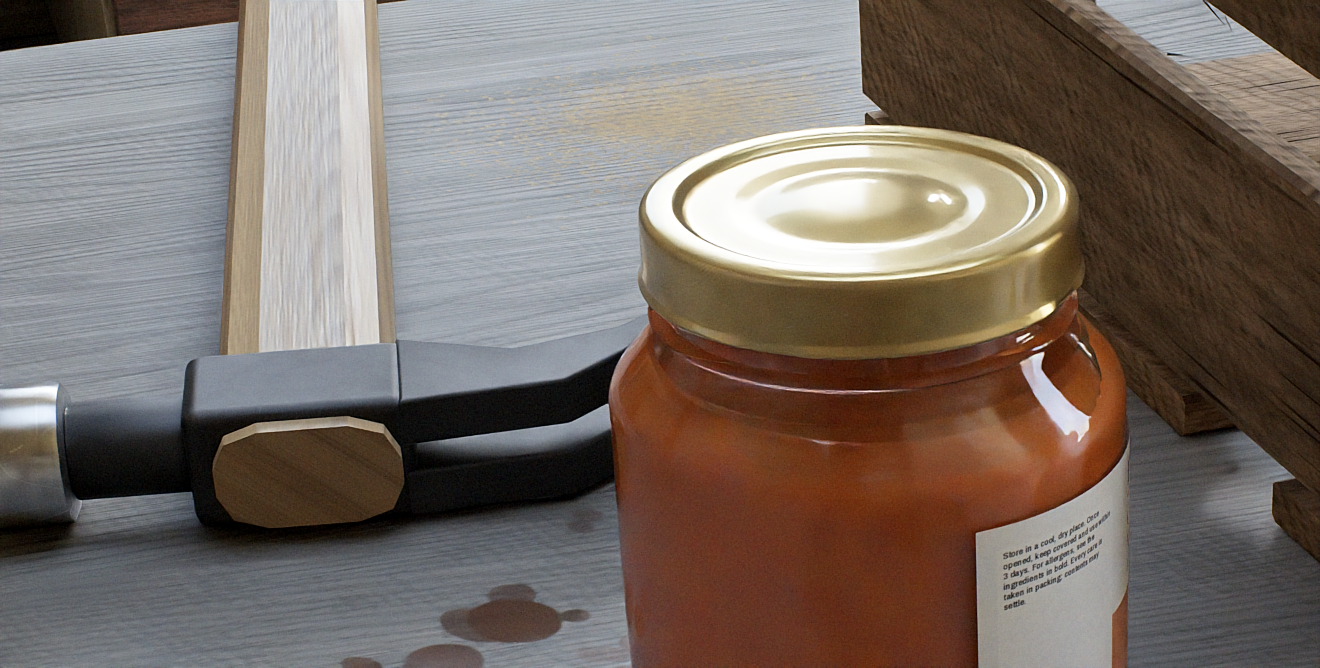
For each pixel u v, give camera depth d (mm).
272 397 591
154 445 593
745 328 463
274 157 703
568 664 553
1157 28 811
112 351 673
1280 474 601
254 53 767
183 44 834
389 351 606
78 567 591
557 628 564
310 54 761
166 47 832
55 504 592
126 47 834
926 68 703
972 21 672
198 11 1897
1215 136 573
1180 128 586
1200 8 822
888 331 458
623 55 812
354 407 587
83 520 607
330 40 769
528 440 604
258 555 592
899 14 712
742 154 497
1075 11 623
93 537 601
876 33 728
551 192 736
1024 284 463
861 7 734
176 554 594
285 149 707
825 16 830
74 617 575
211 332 678
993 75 667
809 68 798
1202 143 578
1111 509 488
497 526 598
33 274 709
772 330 461
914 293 455
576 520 598
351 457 587
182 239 722
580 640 560
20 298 698
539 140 764
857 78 790
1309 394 560
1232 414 592
